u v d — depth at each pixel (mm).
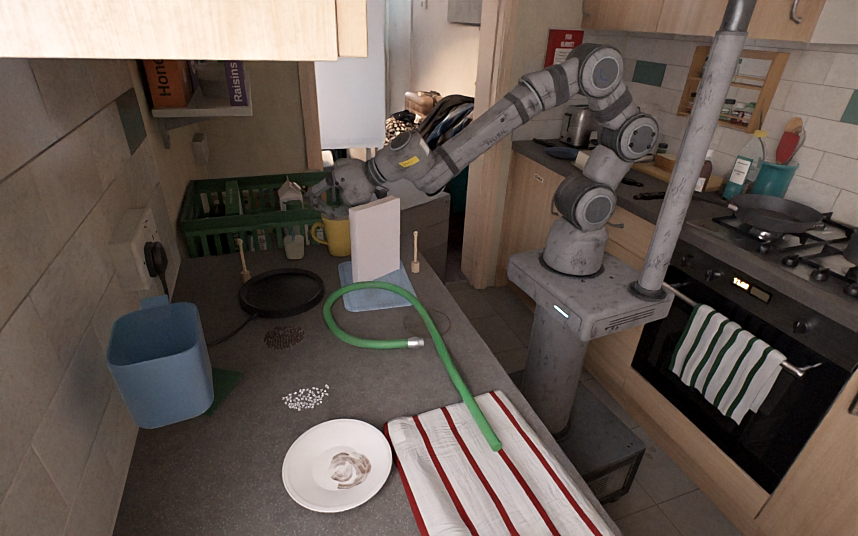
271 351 852
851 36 1372
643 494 1628
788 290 1177
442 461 651
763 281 1236
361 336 902
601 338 1965
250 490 605
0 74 452
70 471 476
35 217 478
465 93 4242
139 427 688
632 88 2341
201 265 1123
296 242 1143
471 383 799
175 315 938
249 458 648
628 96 987
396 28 5844
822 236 1430
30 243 462
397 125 4049
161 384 767
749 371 1273
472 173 2627
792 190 1689
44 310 470
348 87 2929
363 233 1007
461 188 2955
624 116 1005
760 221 1345
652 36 2182
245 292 996
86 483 505
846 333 1095
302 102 1950
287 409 730
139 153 910
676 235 1003
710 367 1383
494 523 573
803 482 1239
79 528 477
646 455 1777
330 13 243
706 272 1409
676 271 1543
